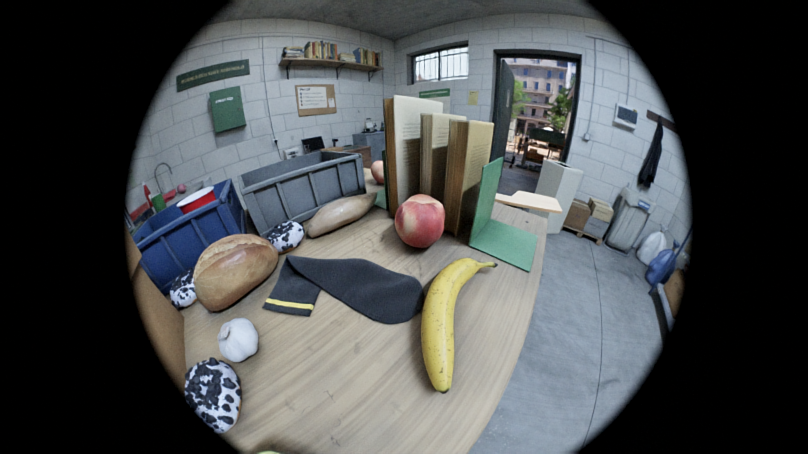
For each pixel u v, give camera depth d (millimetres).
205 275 137
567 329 804
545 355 709
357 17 1514
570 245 1512
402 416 101
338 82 2102
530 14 1059
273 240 263
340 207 324
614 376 426
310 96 1897
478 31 1582
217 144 1275
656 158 774
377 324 180
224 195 234
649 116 707
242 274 173
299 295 203
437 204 277
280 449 57
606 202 1496
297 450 62
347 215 332
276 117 1702
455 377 129
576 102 1411
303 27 1343
